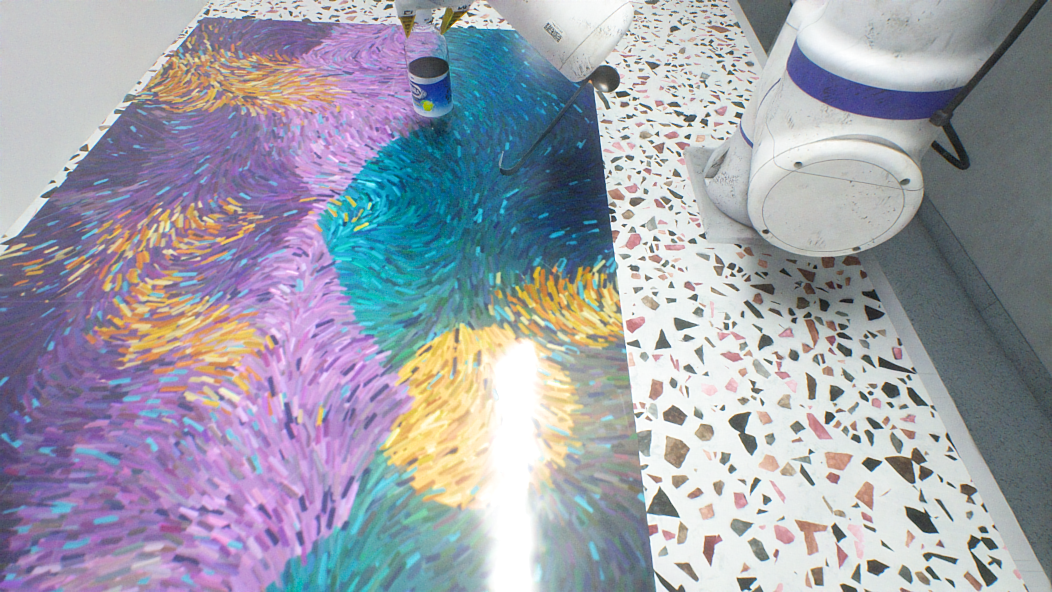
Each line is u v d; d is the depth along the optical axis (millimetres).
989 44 421
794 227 540
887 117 432
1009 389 1558
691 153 866
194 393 588
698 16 1217
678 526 519
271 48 1060
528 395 600
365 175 828
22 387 585
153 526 501
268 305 666
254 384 597
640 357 638
